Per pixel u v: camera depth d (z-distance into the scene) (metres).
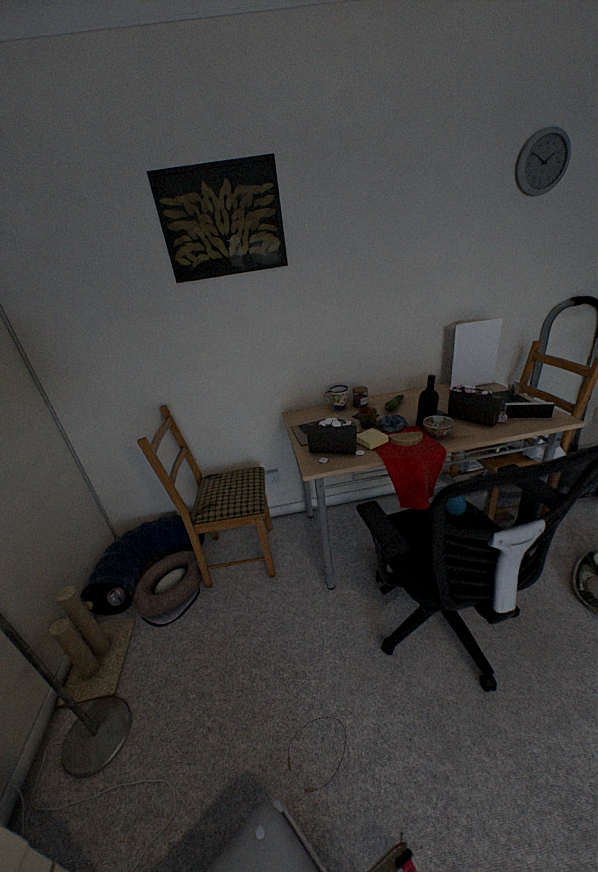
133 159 1.373
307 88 1.346
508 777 1.058
